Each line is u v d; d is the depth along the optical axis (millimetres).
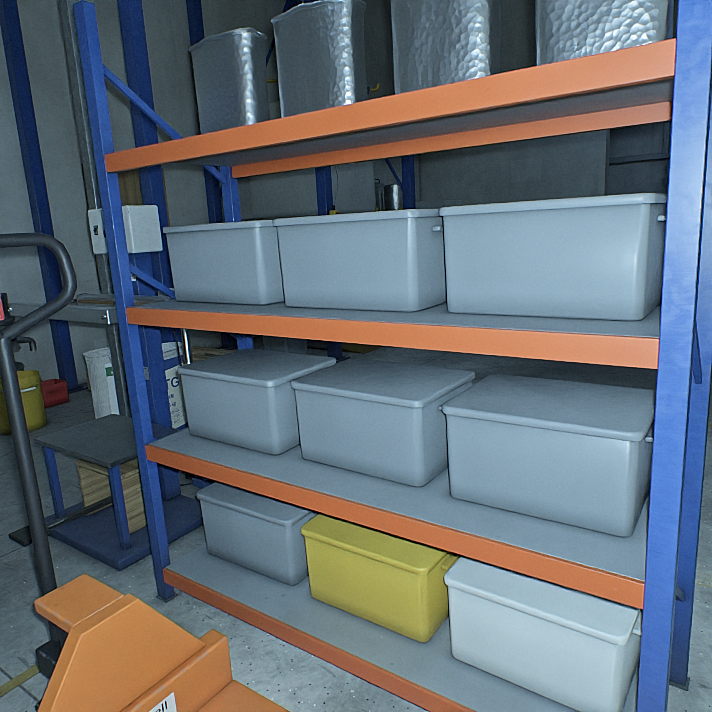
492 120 1344
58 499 2422
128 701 1224
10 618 1867
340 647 1490
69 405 4272
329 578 1631
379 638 1515
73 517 2235
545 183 8161
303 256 1430
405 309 1301
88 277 4878
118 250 1671
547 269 1113
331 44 1430
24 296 4468
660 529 956
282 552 1741
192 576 1836
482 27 1220
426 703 1340
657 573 973
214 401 1748
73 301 2513
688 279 859
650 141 10770
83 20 1541
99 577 2069
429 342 1137
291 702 1475
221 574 1838
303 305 1466
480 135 1473
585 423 1133
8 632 1799
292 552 1731
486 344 1069
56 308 1276
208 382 1744
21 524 2492
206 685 1377
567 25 1119
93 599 1232
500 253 1160
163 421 2499
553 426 1154
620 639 1157
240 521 1820
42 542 1289
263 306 1544
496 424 1231
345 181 5593
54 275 4485
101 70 1586
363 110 1115
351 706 1452
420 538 1250
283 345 4998
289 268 1464
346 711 1438
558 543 1130
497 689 1328
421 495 1361
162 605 1892
